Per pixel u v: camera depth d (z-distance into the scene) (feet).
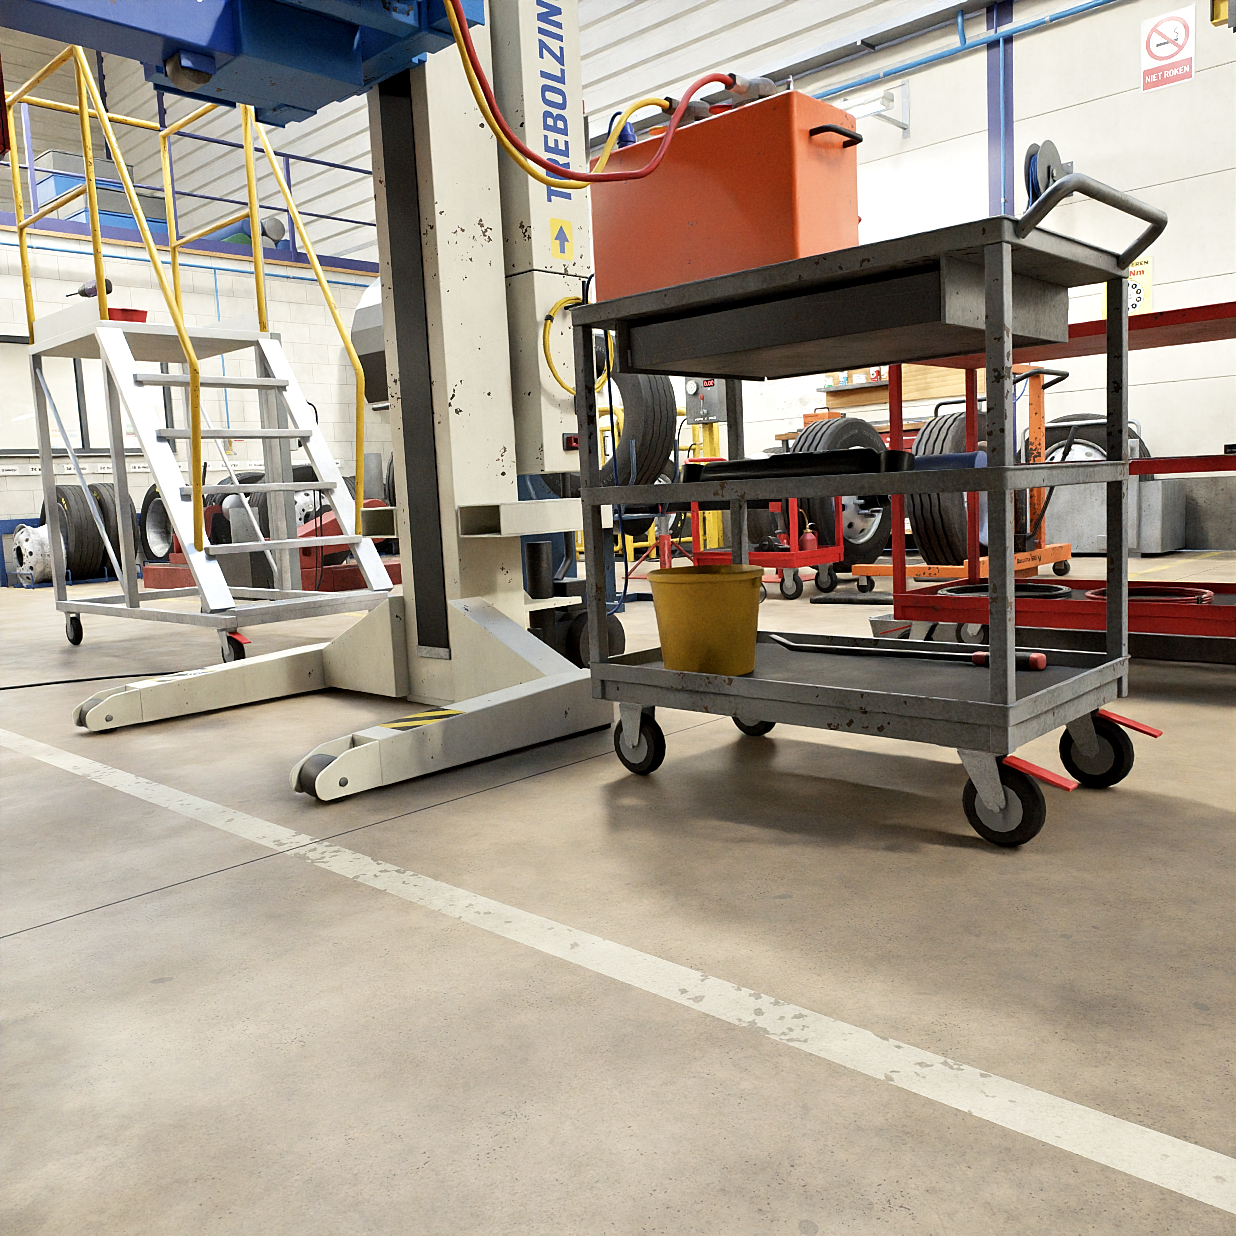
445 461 9.176
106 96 53.770
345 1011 3.965
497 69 9.371
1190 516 22.024
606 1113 3.235
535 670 8.465
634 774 7.037
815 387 27.715
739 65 28.225
